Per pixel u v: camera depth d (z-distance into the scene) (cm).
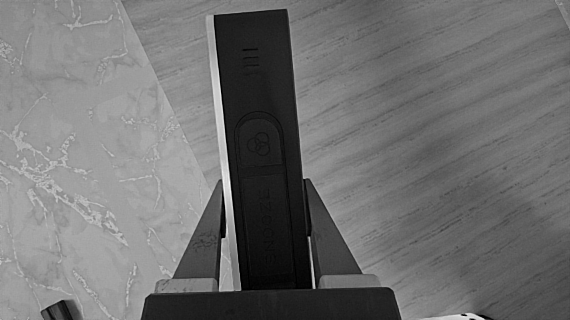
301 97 53.3
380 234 53.1
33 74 49.4
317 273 17.1
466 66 56.8
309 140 52.9
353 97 54.2
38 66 49.5
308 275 19.6
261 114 19.0
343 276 15.8
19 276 47.2
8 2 49.7
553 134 57.6
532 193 56.4
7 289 47.0
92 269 48.4
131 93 50.7
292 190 19.3
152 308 12.6
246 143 18.9
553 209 56.6
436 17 56.8
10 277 47.1
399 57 55.6
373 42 55.2
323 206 19.3
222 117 18.9
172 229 50.0
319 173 52.7
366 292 13.2
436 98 55.8
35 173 48.4
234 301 12.9
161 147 50.6
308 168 52.6
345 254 17.0
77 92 49.9
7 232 47.5
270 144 18.9
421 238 53.7
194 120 51.2
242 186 19.4
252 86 18.8
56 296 47.6
